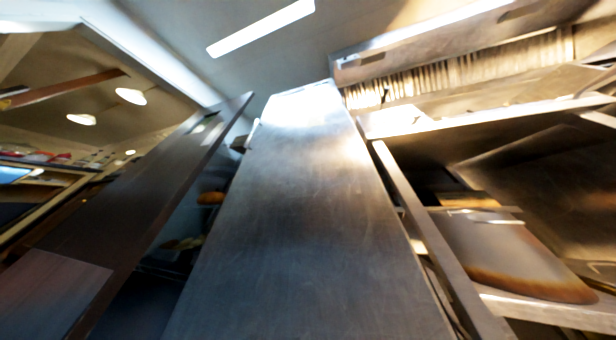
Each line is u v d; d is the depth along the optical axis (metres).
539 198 0.496
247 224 0.398
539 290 0.235
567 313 0.209
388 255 0.258
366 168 0.402
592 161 0.376
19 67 1.734
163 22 1.062
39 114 2.597
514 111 0.378
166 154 0.826
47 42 1.476
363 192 0.356
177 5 0.974
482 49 1.142
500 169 0.595
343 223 0.320
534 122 0.395
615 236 0.368
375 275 0.246
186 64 1.346
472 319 0.200
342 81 1.487
